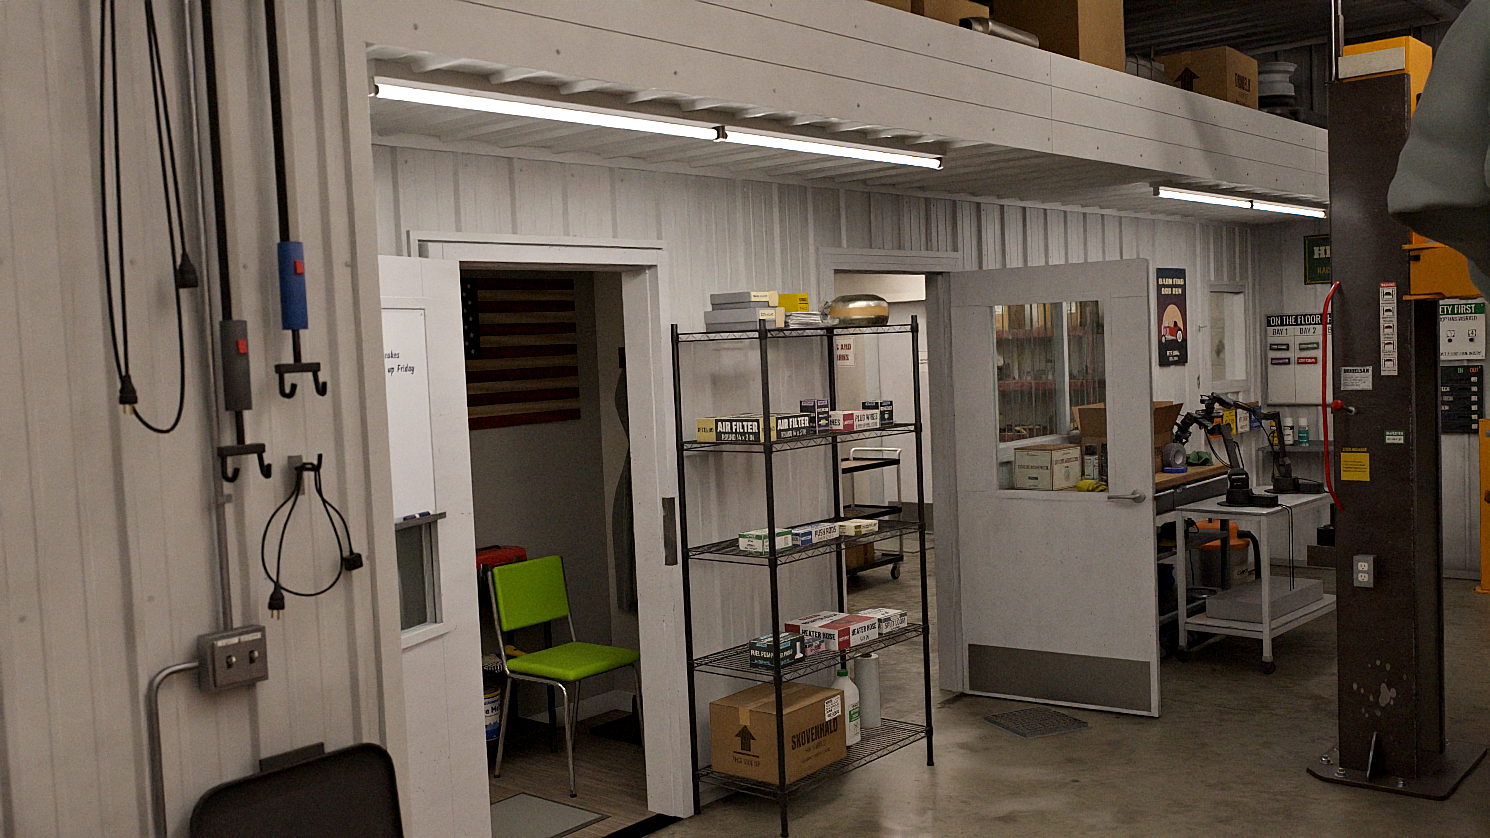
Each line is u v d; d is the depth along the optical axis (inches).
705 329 201.99
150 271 97.37
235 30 102.33
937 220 250.95
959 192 251.44
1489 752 209.93
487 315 233.16
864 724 215.49
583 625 251.76
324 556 108.36
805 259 220.91
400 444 150.53
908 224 243.77
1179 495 277.84
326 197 107.69
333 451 108.94
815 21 156.56
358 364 110.55
